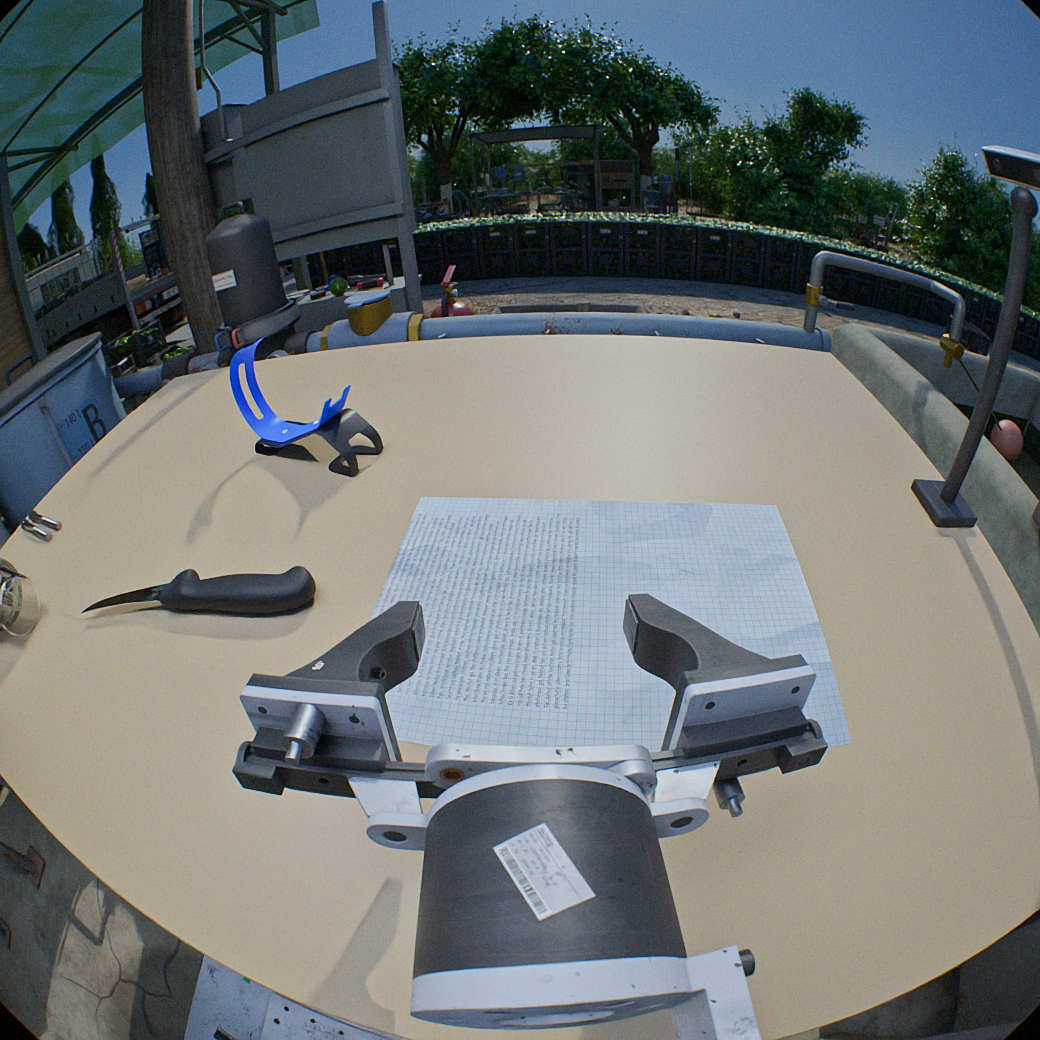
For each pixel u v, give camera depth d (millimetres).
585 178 10982
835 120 6332
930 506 325
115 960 401
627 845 76
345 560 345
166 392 730
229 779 208
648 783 97
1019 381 825
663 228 3942
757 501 363
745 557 317
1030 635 208
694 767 113
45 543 394
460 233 4246
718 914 146
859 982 91
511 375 577
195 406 638
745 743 115
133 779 195
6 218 695
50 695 232
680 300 3617
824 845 159
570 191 7496
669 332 901
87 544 384
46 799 161
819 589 286
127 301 4192
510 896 63
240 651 281
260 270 882
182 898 143
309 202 1281
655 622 168
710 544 330
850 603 273
